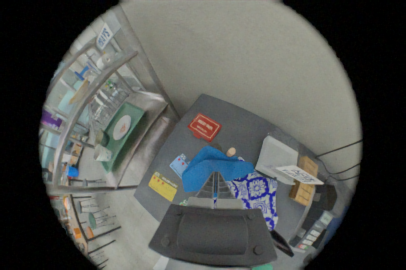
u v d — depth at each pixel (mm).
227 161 216
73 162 1387
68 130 75
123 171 282
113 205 1068
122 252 671
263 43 91
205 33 124
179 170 247
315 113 119
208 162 171
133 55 137
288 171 119
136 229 903
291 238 113
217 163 203
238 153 244
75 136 1423
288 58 85
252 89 209
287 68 102
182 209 60
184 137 282
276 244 72
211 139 250
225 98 306
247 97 245
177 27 123
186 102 482
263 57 118
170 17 95
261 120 269
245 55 137
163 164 261
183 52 199
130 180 1212
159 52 223
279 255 98
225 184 103
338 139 87
